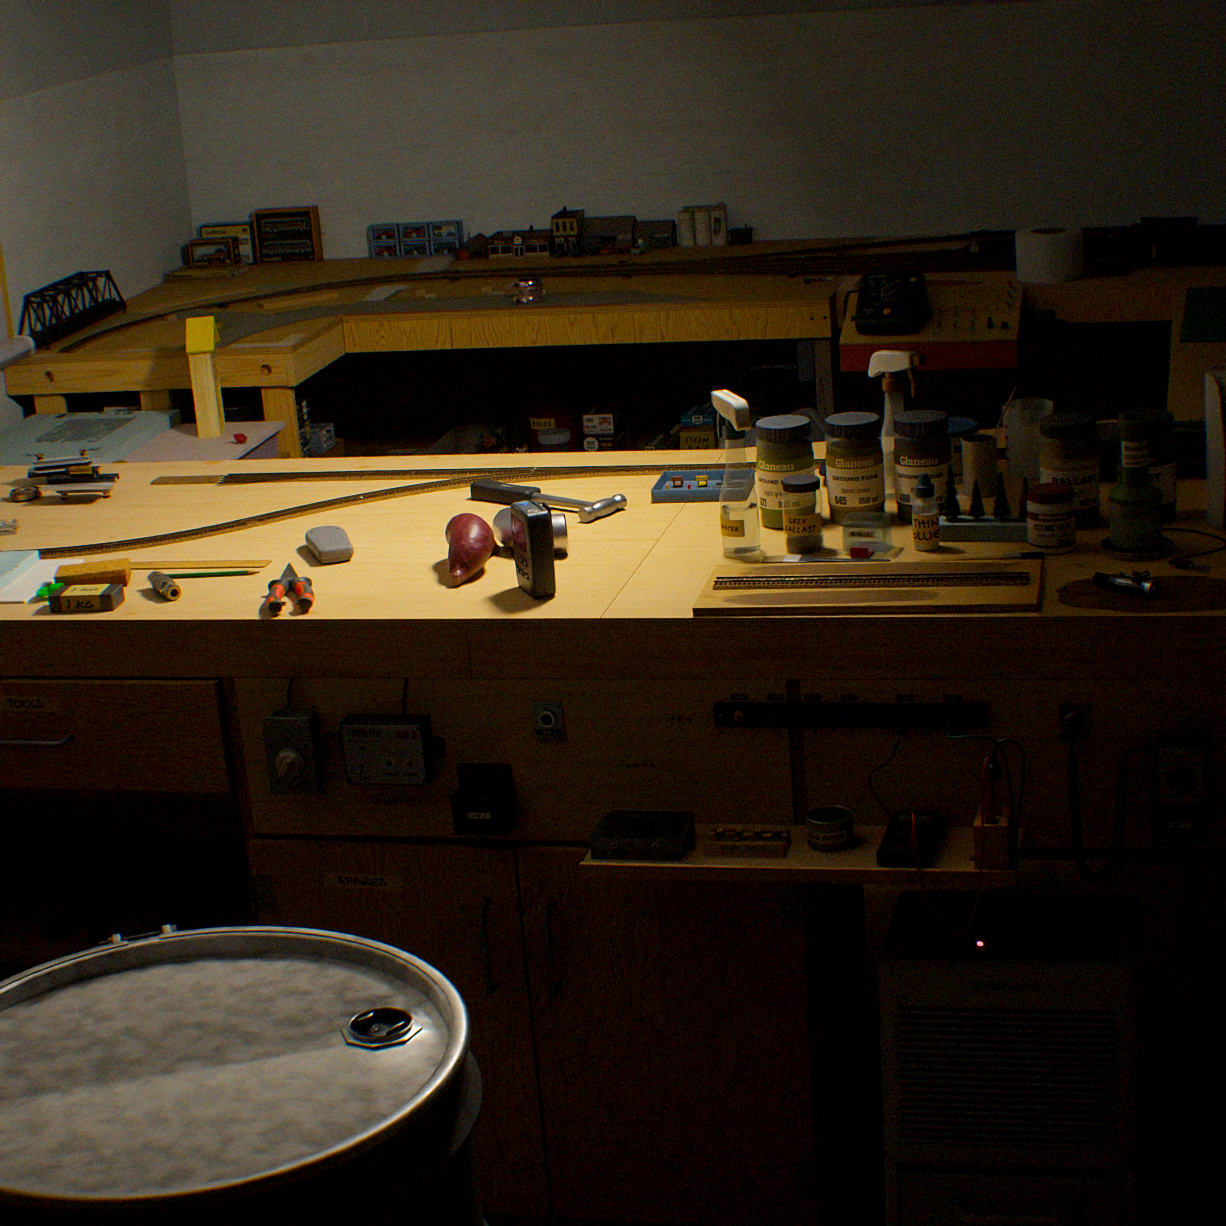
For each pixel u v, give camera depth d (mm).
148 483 4260
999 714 3222
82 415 5517
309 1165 2329
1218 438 3437
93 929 3734
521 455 4230
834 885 3568
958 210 6112
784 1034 3428
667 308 5497
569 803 3409
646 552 3595
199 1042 2648
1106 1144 3325
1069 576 3320
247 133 6483
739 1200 3532
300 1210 2344
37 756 3571
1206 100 5880
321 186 6482
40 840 4165
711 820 3367
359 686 3428
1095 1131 3322
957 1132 3373
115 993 2782
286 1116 2474
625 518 3784
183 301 6068
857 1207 3760
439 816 3463
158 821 4114
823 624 3239
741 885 3370
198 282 6356
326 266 6423
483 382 6554
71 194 5884
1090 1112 3318
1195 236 5518
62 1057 2634
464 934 3496
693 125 6201
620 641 3314
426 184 6414
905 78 6038
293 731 3422
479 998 3524
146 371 5475
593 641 3324
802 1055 3432
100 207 6042
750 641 3271
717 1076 3474
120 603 3553
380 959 2782
